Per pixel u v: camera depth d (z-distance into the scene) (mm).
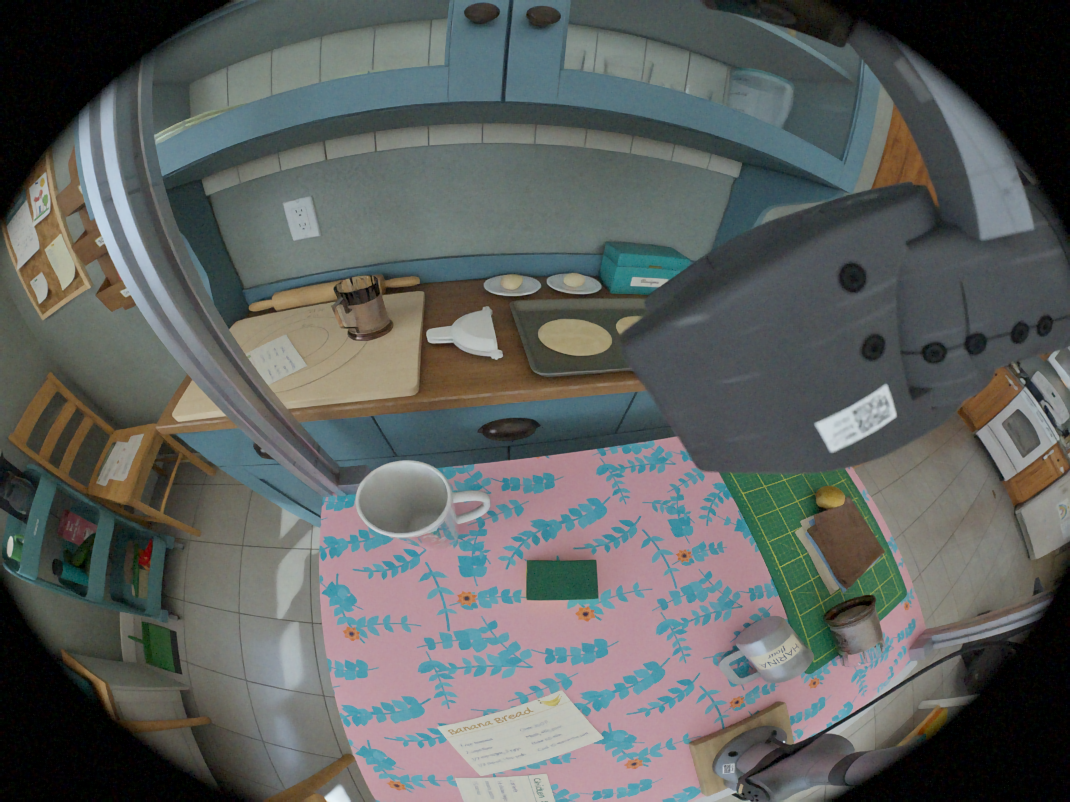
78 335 429
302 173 428
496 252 702
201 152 158
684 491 446
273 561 896
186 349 171
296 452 303
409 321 561
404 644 273
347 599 305
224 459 504
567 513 419
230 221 452
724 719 182
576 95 221
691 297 73
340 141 385
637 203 631
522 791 113
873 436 64
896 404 57
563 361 519
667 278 685
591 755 163
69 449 459
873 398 59
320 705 508
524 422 551
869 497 418
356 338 510
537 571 338
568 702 227
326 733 414
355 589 317
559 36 144
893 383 55
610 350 547
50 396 383
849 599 269
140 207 76
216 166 259
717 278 69
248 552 897
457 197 568
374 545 365
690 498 437
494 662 267
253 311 637
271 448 288
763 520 403
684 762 135
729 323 65
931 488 1147
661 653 273
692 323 70
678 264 653
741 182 552
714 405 82
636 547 383
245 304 613
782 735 122
